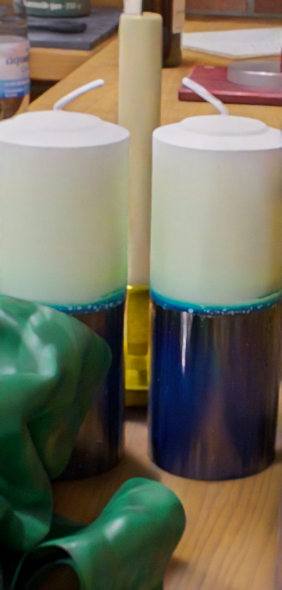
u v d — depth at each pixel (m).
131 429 0.583
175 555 0.478
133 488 0.435
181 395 0.527
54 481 0.529
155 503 0.423
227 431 0.530
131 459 0.554
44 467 0.483
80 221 0.496
